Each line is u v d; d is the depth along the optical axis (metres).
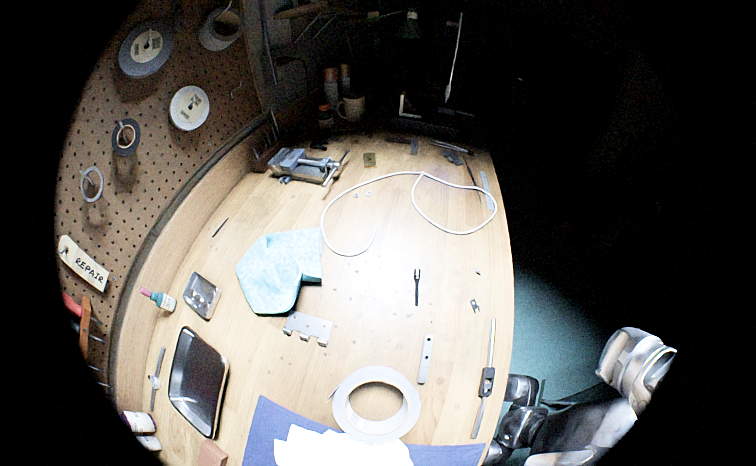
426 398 0.195
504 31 2.025
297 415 0.167
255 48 0.324
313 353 0.234
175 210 0.276
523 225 1.500
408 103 0.566
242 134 0.431
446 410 0.180
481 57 2.722
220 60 0.234
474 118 0.746
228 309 0.256
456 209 0.407
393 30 1.342
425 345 0.237
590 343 0.737
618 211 0.790
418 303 0.283
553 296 1.074
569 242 1.381
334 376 0.215
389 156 0.515
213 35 0.152
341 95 0.647
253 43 0.307
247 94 0.367
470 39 2.483
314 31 0.502
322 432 0.154
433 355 0.237
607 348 0.076
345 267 0.323
